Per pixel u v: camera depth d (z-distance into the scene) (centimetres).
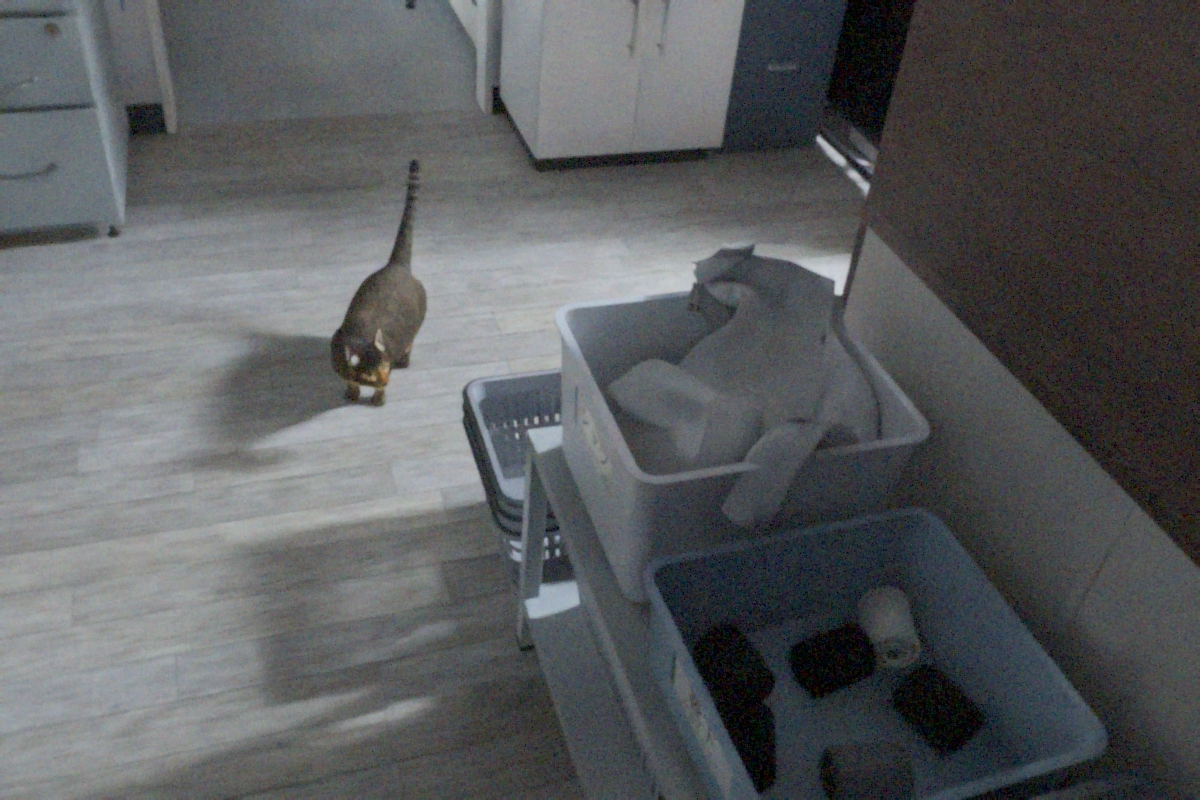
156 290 278.1
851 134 384.8
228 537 213.6
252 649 193.1
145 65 333.2
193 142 344.2
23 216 280.3
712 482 129.0
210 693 185.1
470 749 180.9
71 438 232.1
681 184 349.0
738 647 128.3
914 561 140.9
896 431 142.5
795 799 121.0
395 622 200.6
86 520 213.9
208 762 174.9
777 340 154.7
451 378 259.5
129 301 273.4
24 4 249.5
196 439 235.1
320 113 368.5
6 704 179.9
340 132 358.3
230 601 201.1
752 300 149.2
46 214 281.9
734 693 125.2
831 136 382.8
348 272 292.2
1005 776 108.2
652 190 344.1
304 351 263.1
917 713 125.9
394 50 418.0
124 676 186.3
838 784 116.2
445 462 236.1
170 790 170.5
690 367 151.2
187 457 230.5
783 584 136.9
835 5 346.3
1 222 279.5
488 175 342.9
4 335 258.2
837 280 310.1
